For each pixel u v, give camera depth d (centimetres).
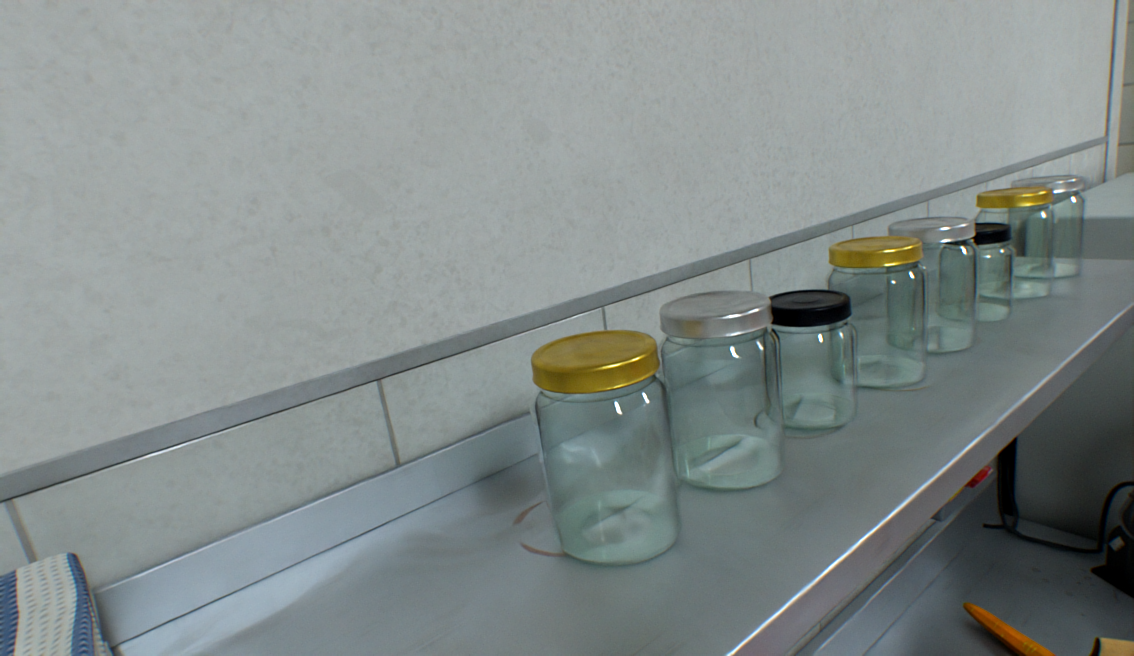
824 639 82.6
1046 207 69.2
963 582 99.6
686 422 53.2
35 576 26.9
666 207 57.8
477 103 45.3
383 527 43.7
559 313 51.4
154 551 36.2
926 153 86.5
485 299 47.7
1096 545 103.1
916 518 38.8
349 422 42.2
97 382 33.9
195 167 35.4
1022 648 83.2
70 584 25.9
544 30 47.9
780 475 42.8
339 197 40.4
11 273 31.2
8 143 30.6
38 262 31.8
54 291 32.3
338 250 40.7
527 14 46.8
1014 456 122.8
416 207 43.5
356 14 39.6
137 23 33.0
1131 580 92.0
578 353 35.9
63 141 31.8
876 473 41.3
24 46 30.5
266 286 38.4
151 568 35.9
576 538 38.4
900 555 96.6
